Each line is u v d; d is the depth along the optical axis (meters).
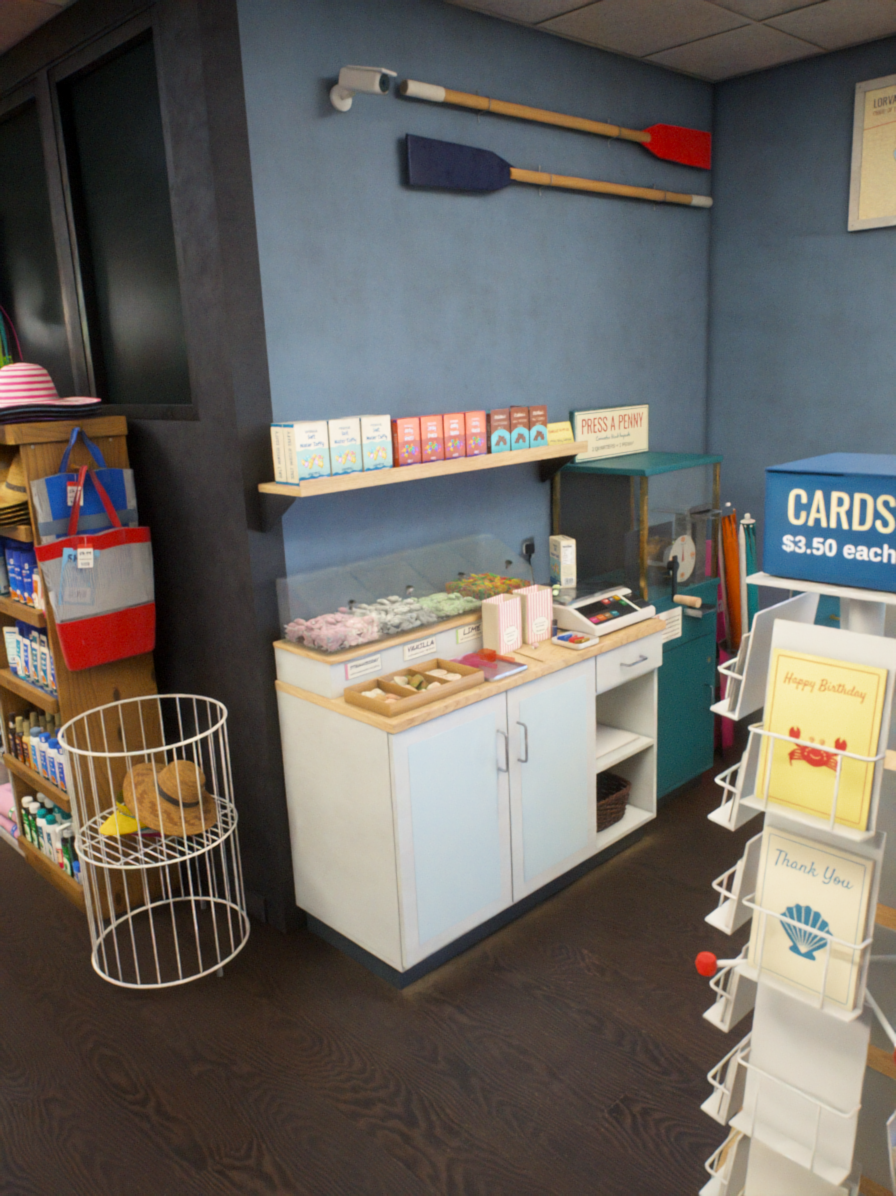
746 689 1.153
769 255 3.958
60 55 2.944
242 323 2.620
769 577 1.087
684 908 3.089
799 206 3.830
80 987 2.828
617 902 3.140
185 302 2.730
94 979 2.863
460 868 2.762
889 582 0.987
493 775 2.805
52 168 3.157
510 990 2.728
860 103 3.562
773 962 1.134
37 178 3.366
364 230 2.859
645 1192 2.054
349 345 2.881
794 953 1.115
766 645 1.156
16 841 3.607
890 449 3.762
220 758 3.129
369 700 2.563
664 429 4.100
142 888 3.256
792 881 1.113
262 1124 2.285
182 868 3.479
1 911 3.251
